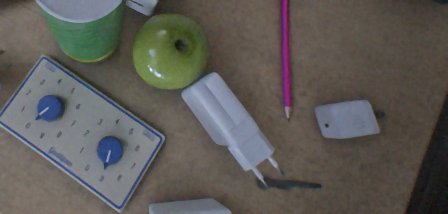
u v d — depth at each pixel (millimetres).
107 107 399
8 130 393
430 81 426
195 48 367
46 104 382
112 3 255
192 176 401
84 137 392
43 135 392
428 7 443
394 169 407
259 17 438
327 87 423
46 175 399
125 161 388
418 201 1119
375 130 384
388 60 430
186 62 364
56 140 391
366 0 444
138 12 437
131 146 391
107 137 382
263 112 416
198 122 413
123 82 420
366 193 402
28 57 424
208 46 378
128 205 395
